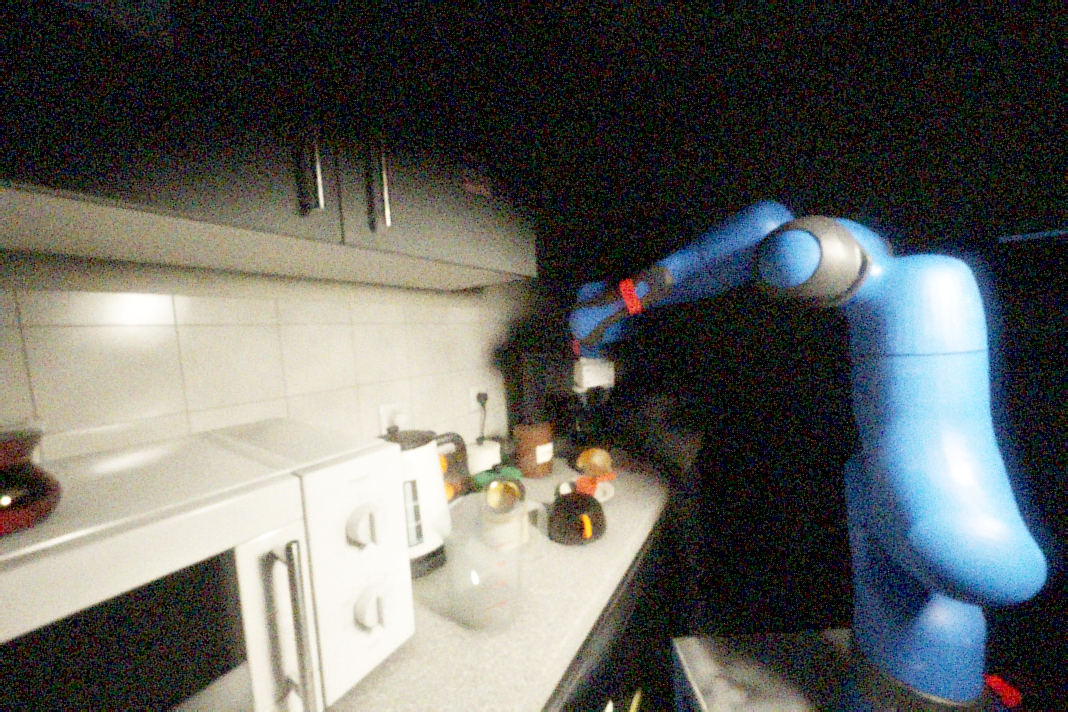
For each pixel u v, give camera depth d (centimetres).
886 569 45.3
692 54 183.9
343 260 62.2
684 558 124.8
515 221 84.6
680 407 201.2
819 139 204.7
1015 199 168.0
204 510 29.3
